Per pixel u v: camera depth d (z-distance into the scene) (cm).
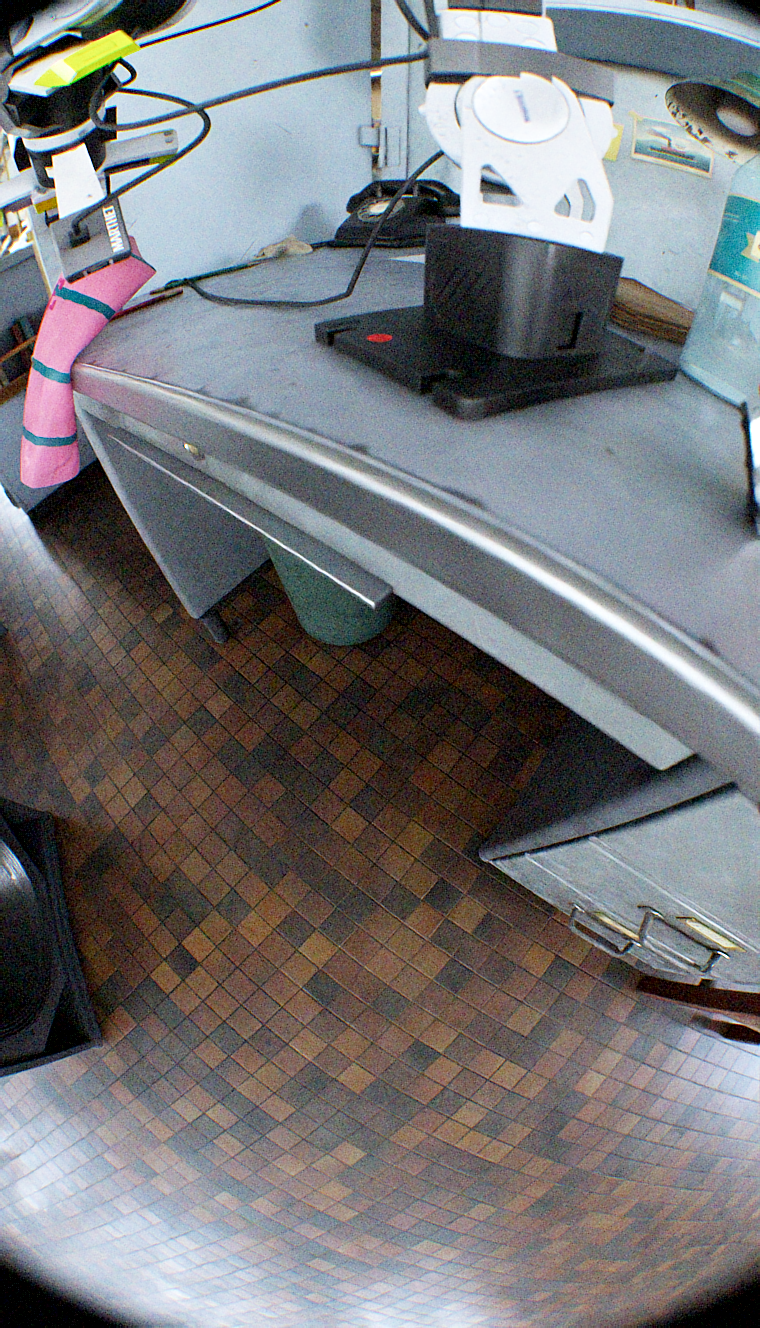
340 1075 49.7
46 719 84.0
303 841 73.5
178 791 77.4
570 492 11.9
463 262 13.7
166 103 18.4
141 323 26.9
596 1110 41.8
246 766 80.8
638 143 26.5
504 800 77.6
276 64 19.9
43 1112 30.4
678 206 33.4
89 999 51.1
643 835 22.2
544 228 10.8
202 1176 31.2
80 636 96.8
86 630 97.8
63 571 109.7
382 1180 35.3
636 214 39.7
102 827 72.0
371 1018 56.2
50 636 96.8
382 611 89.1
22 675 90.2
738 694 8.7
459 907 67.3
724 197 26.1
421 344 16.2
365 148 48.0
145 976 56.9
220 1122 41.0
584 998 56.3
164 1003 54.4
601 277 13.0
